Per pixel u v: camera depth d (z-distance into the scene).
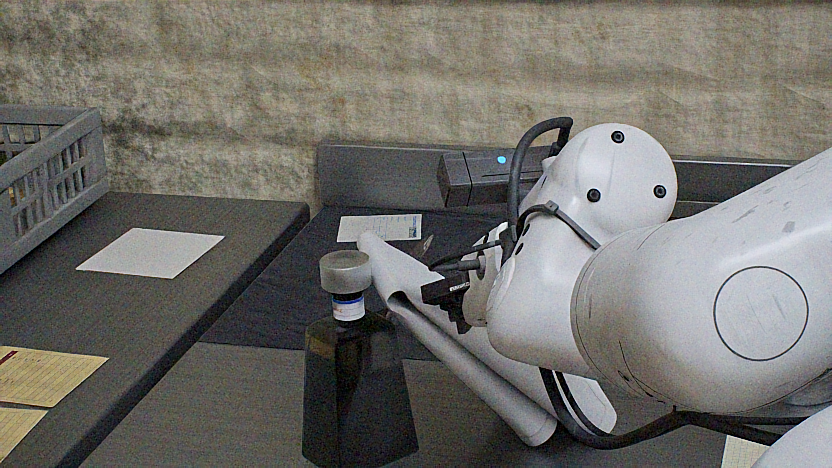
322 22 1.812
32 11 1.911
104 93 1.926
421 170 1.812
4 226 1.673
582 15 1.725
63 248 1.768
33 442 1.331
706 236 0.621
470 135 1.811
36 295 1.640
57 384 1.433
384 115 1.831
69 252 1.755
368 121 1.839
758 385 0.614
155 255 1.732
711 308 0.606
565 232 0.879
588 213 0.887
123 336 1.531
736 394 0.616
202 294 1.624
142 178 1.953
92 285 1.660
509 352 0.881
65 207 1.808
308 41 1.825
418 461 1.273
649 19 1.705
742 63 1.692
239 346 1.498
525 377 1.232
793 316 0.605
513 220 0.980
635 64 1.727
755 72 1.691
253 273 1.713
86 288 1.652
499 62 1.770
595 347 0.715
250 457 1.291
